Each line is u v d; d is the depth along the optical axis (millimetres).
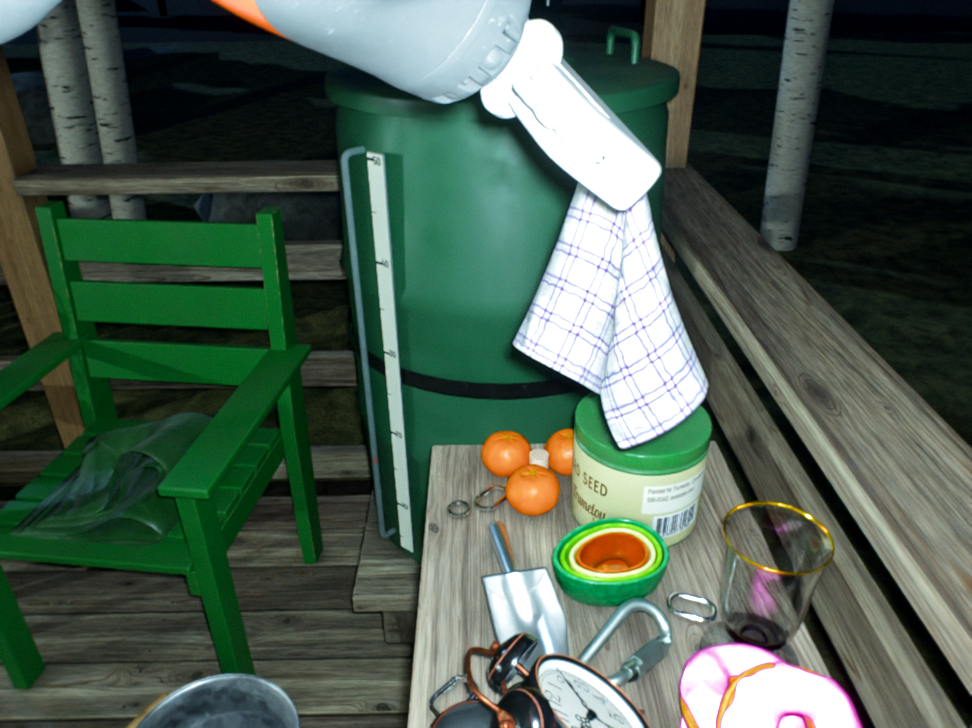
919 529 629
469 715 626
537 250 1085
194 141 6358
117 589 1882
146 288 1663
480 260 1091
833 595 848
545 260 1095
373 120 1079
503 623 741
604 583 735
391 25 367
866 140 6095
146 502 1424
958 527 630
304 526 1890
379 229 1114
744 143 6055
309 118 7164
